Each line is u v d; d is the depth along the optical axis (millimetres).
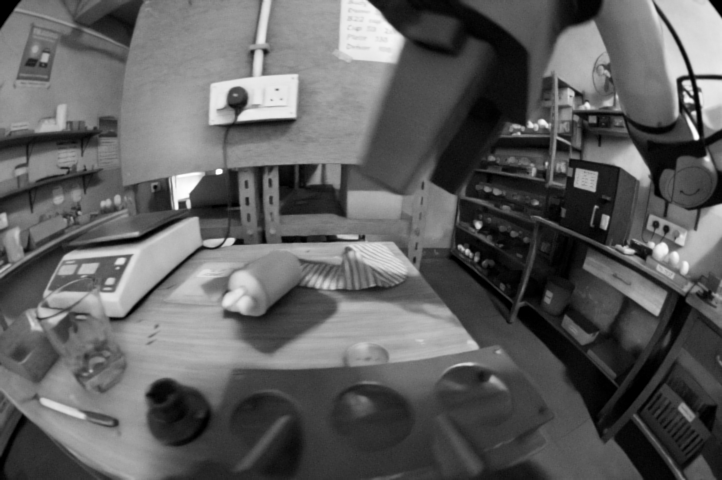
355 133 486
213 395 174
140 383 160
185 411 138
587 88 978
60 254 918
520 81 61
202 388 178
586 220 926
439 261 2680
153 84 330
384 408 183
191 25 286
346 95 446
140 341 211
